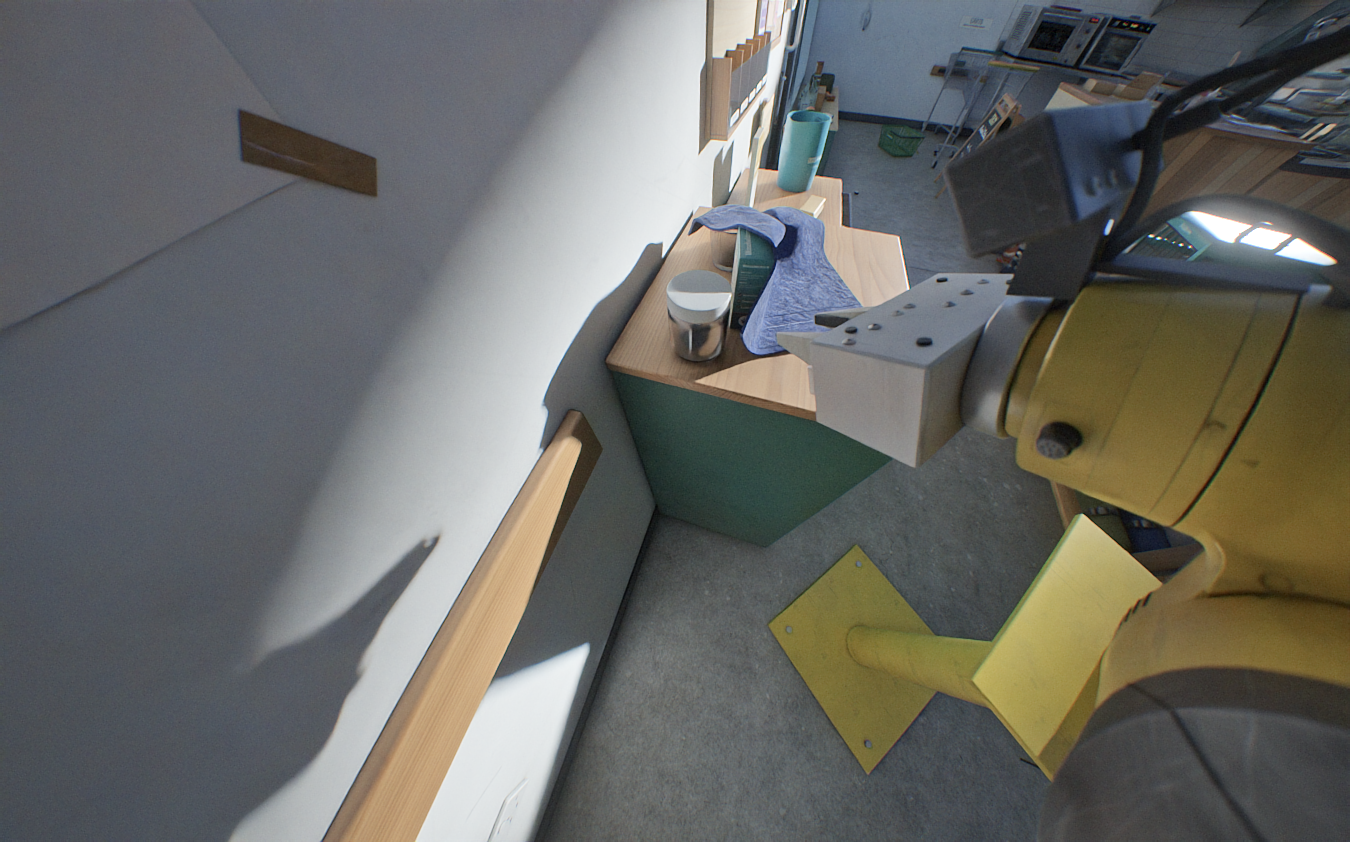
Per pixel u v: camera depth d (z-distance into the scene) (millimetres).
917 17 3255
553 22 224
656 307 504
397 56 143
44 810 91
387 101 146
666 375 425
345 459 170
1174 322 81
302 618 162
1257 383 66
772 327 468
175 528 110
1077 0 2704
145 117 82
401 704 234
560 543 468
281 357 134
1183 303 82
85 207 77
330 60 121
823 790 788
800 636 989
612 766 828
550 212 281
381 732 226
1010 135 72
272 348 130
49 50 67
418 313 192
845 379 154
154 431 101
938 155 3129
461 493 261
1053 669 336
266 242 120
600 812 773
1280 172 1712
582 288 363
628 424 641
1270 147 1654
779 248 540
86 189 76
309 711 172
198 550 118
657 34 369
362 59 131
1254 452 66
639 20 326
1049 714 313
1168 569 750
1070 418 99
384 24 134
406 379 195
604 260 394
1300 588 66
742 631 1011
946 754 815
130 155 82
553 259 302
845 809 764
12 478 76
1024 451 117
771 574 1106
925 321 148
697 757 838
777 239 468
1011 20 3001
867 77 3828
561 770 759
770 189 1063
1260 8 2323
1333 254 59
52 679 87
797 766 820
